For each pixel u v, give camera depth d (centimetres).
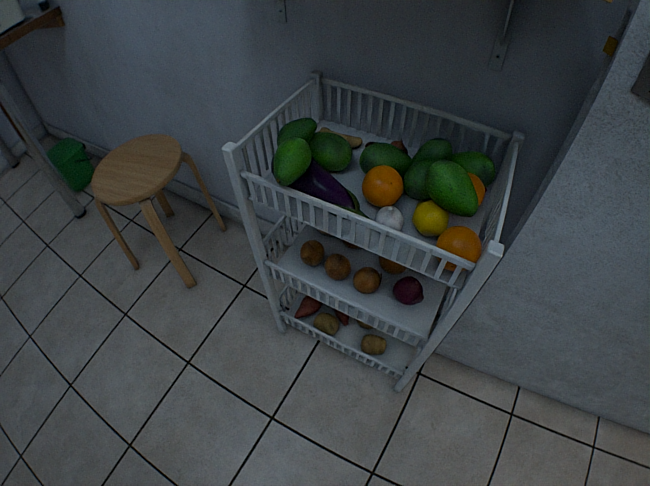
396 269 79.4
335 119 78.4
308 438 93.2
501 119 57.4
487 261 41.1
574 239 50.1
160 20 78.6
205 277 126.5
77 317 116.2
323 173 57.3
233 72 82.1
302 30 64.1
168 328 114.3
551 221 50.3
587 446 83.6
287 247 133.8
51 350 107.6
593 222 45.8
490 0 43.0
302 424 95.6
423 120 66.8
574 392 84.7
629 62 27.9
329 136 61.0
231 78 84.1
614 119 33.6
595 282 53.7
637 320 53.6
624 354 62.3
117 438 90.9
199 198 143.3
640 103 30.2
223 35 74.0
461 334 90.5
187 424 95.0
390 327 74.8
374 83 66.1
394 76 62.6
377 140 70.6
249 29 69.6
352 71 66.4
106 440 90.2
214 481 85.2
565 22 39.0
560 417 90.7
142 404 98.1
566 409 91.9
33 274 128.2
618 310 54.9
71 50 109.8
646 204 38.2
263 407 98.7
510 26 44.2
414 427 93.8
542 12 40.0
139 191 91.2
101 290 123.5
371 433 93.4
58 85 138.8
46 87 148.4
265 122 58.1
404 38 55.6
